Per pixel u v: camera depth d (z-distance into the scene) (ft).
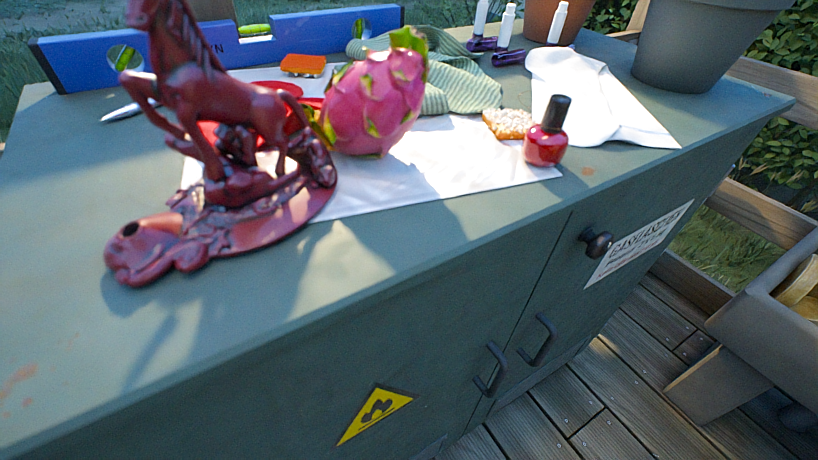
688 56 1.457
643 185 1.311
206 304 0.694
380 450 1.666
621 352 3.326
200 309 0.685
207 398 0.724
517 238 1.026
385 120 0.905
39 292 0.697
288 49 1.614
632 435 2.849
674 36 1.448
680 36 1.432
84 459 0.645
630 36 3.229
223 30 1.441
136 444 0.696
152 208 0.884
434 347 1.213
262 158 0.935
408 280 0.788
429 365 1.298
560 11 1.706
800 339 2.049
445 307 1.059
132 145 1.082
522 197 0.982
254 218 0.817
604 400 3.003
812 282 2.236
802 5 5.632
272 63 1.610
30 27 14.014
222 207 0.820
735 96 1.569
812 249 2.491
